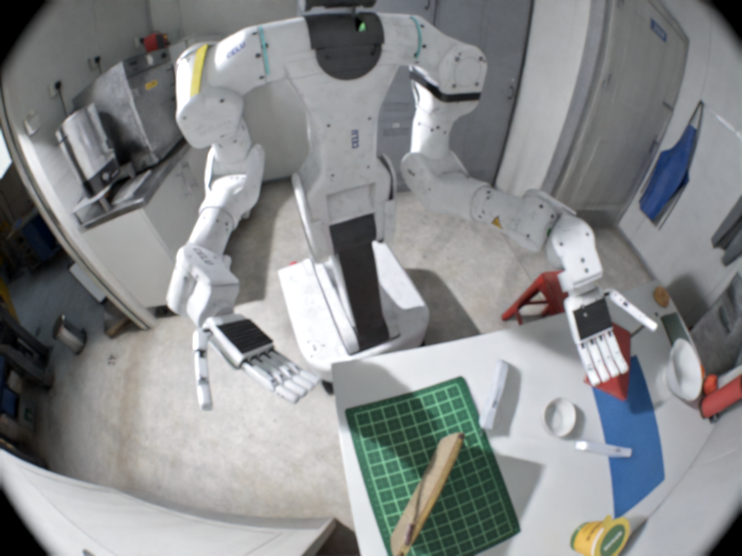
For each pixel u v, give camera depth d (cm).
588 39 73.1
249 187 53.5
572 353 50.9
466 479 36.7
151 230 88.6
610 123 108.9
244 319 37.2
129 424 92.0
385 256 118.5
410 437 42.3
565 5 71.3
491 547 27.1
